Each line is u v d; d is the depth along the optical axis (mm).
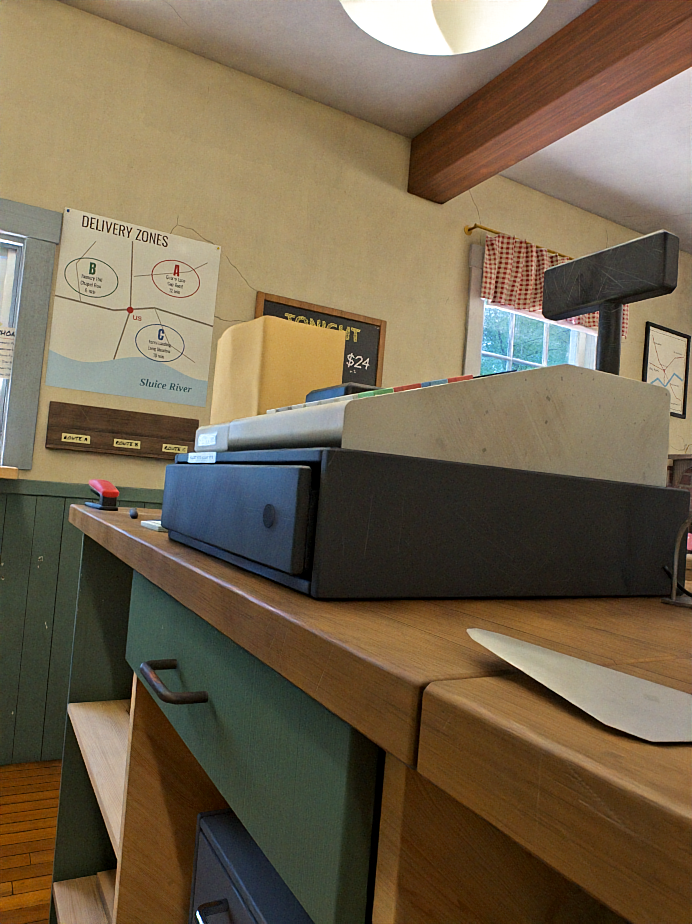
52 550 2197
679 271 3841
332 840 342
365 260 2791
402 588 472
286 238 2613
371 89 2565
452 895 338
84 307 2244
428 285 2951
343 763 340
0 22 2112
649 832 175
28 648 2160
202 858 738
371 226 2806
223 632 484
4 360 2124
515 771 219
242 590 467
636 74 1969
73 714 1306
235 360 1334
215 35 2318
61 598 2210
